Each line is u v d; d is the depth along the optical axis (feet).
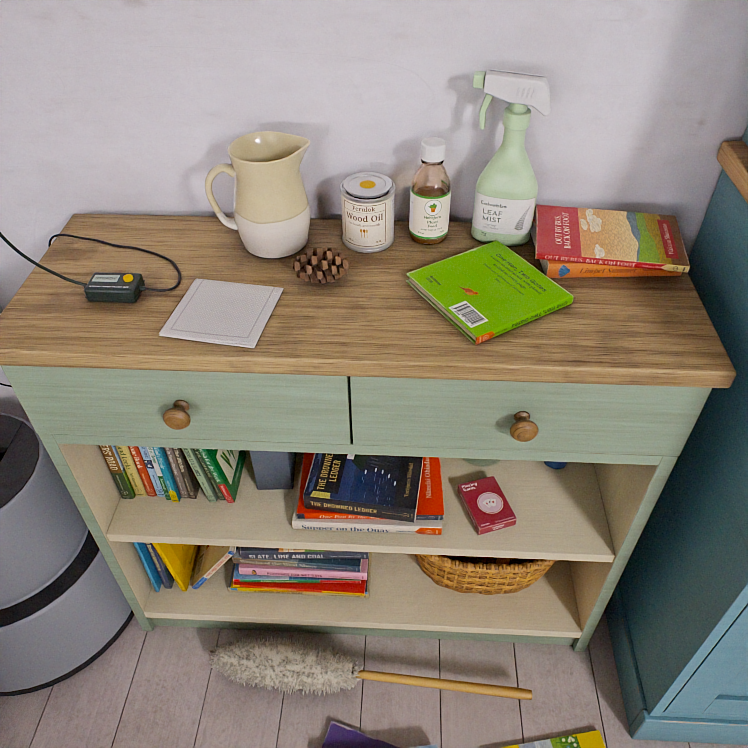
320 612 4.128
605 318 2.692
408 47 2.756
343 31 2.726
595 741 3.800
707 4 2.591
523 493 3.736
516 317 2.631
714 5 2.592
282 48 2.784
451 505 3.681
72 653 4.006
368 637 4.276
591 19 2.648
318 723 3.906
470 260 2.917
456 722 3.905
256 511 3.660
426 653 4.199
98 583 3.998
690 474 3.217
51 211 3.382
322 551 4.017
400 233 3.158
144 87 2.925
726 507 2.855
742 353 2.761
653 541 3.655
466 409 2.727
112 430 2.935
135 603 4.059
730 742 3.781
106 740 3.847
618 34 2.681
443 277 2.827
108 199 3.318
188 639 4.273
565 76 2.803
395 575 4.306
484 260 2.916
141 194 3.289
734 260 2.852
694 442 3.185
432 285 2.787
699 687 3.358
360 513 3.479
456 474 3.834
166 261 3.002
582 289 2.832
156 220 3.256
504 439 2.842
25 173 3.243
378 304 2.767
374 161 3.108
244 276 2.915
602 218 3.044
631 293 2.810
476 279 2.815
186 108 2.980
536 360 2.514
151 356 2.554
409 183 3.175
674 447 2.822
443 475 3.830
